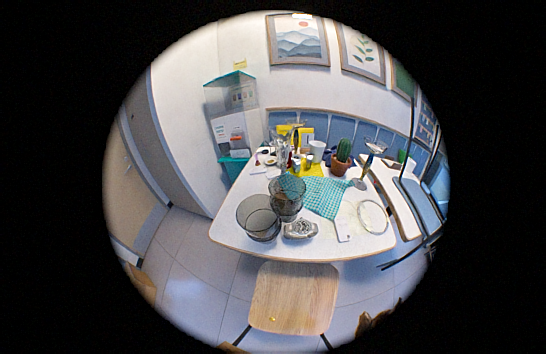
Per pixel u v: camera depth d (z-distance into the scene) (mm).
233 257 800
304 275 361
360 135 795
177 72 232
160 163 619
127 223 378
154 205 922
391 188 315
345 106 708
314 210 299
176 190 877
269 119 912
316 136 930
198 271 641
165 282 401
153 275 378
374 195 306
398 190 297
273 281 352
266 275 375
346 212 277
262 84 719
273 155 558
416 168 665
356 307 295
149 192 841
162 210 1070
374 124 669
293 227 204
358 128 761
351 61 345
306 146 547
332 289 281
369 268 536
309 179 382
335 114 752
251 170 458
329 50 331
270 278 363
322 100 737
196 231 984
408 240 136
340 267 642
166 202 1169
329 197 326
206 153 809
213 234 256
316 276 347
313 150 446
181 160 559
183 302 319
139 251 441
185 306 291
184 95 404
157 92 193
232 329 247
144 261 443
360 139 819
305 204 315
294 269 389
